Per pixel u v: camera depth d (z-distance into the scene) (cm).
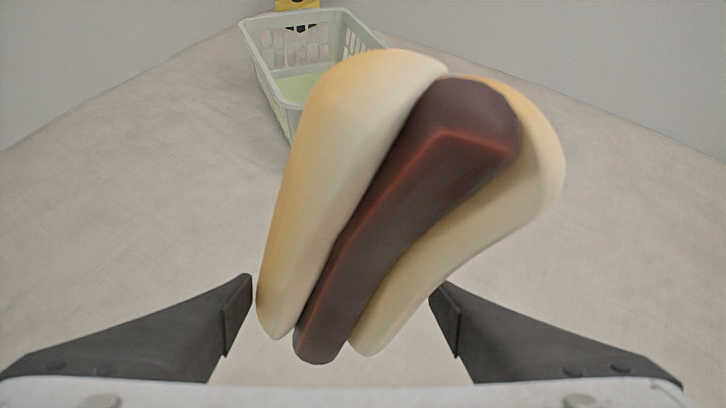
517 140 7.5
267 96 63.0
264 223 48.4
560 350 9.5
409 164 8.2
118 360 8.3
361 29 63.0
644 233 51.1
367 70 7.8
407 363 37.7
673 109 64.8
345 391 6.6
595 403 5.9
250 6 87.6
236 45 79.5
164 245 45.1
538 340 10.1
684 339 40.3
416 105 7.8
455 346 12.6
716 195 58.0
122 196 49.8
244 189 52.0
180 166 54.2
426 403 6.3
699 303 43.7
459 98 7.2
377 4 83.7
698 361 38.5
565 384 6.7
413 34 83.8
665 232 51.5
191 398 6.1
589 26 64.9
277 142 58.9
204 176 53.2
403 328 40.2
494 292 43.7
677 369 37.9
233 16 84.7
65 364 7.9
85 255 43.3
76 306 38.9
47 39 53.9
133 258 43.6
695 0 53.2
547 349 9.5
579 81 71.5
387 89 7.4
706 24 54.2
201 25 78.5
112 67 65.8
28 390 5.9
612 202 54.9
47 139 56.8
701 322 41.9
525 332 10.6
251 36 63.9
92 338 9.3
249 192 51.7
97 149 55.8
